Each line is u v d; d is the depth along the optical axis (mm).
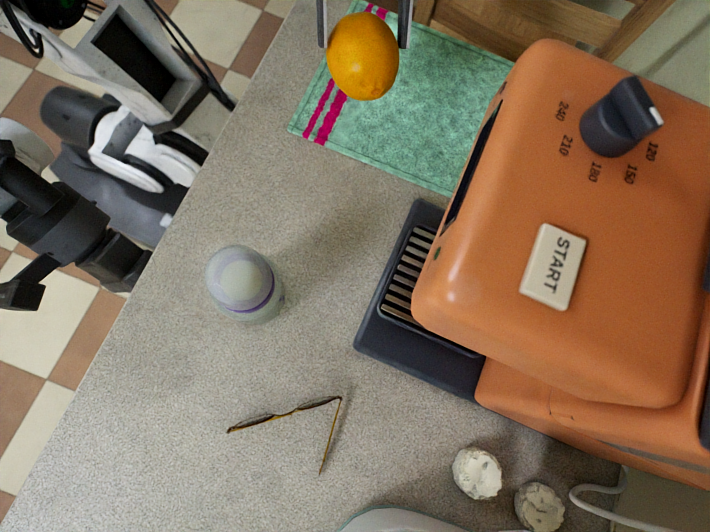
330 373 457
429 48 574
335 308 475
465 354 439
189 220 483
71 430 416
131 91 714
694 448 182
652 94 223
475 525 434
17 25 472
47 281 1301
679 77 681
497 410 405
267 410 441
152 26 700
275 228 491
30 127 1419
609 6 1162
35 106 1440
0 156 424
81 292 1304
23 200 450
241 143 514
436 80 562
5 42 1487
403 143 533
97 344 1272
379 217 509
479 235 194
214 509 413
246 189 499
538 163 205
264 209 496
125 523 402
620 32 731
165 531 403
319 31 399
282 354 456
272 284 391
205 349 449
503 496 444
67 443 413
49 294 1293
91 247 520
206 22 1597
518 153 205
